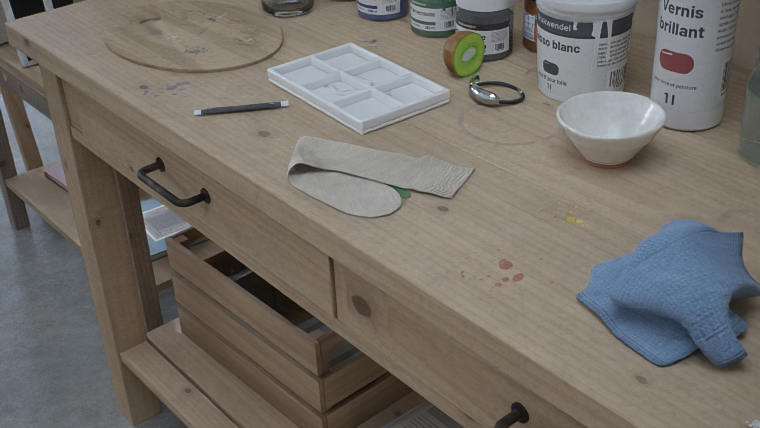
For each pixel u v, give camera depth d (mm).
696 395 765
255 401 1660
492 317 856
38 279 2289
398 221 992
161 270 2048
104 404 1924
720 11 1051
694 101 1102
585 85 1178
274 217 1065
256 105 1214
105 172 1627
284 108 1219
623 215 984
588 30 1141
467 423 984
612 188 1028
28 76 1998
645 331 823
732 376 781
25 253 2382
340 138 1146
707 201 999
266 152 1125
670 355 798
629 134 1087
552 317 853
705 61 1078
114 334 1760
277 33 1413
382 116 1155
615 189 1026
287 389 1593
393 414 1620
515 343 826
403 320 999
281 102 1221
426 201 1022
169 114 1218
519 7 1474
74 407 1920
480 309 866
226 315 1649
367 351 1086
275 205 1054
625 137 1011
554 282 895
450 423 1592
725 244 841
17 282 2282
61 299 2219
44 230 2466
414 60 1326
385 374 1690
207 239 2136
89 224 1645
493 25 1285
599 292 865
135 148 1372
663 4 1079
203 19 1472
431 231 974
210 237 1297
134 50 1382
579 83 1178
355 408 1578
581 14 1132
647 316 817
